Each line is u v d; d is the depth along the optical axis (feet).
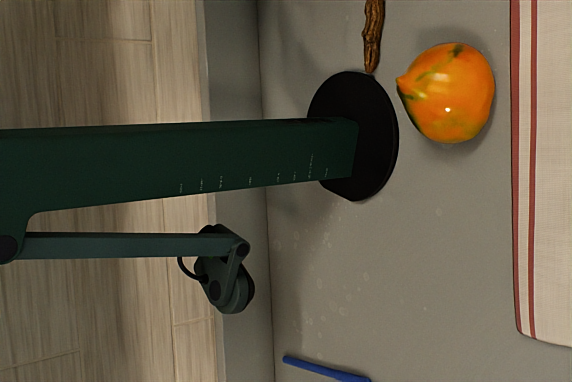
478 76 1.557
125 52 2.149
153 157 1.596
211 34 2.267
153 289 2.272
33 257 1.520
